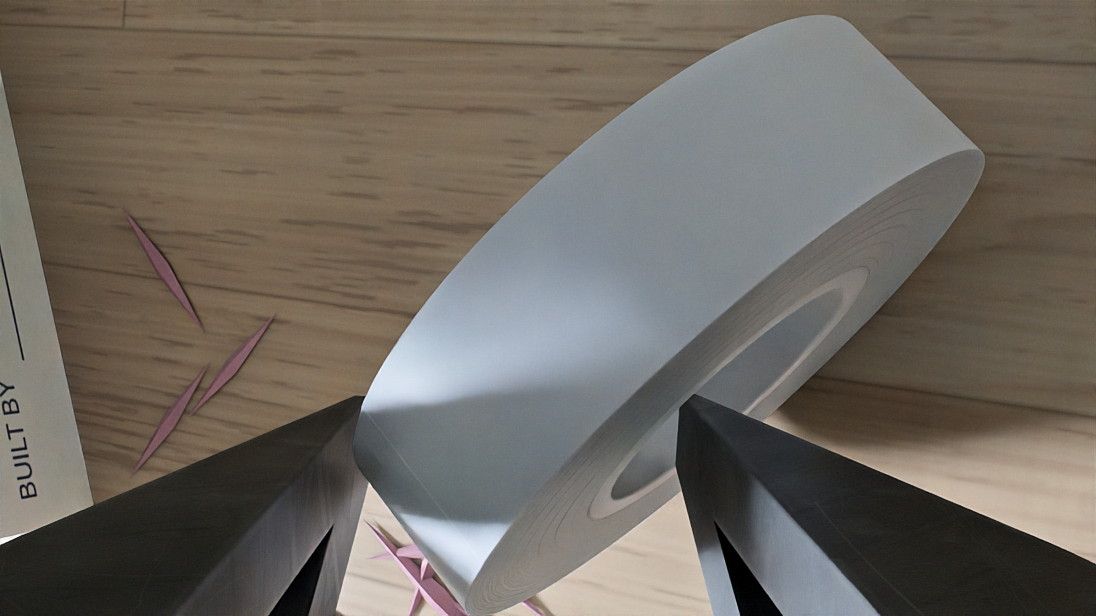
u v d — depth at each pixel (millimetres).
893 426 164
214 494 107
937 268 161
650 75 178
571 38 183
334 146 201
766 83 111
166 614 83
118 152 221
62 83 227
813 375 169
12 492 211
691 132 107
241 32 209
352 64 200
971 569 91
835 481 111
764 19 171
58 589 87
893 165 109
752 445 123
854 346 166
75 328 226
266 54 207
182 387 216
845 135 110
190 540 97
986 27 158
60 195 227
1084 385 154
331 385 203
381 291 198
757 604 122
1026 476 157
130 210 220
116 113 221
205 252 213
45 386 223
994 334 159
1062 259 155
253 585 102
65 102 227
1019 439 157
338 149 201
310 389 204
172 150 216
